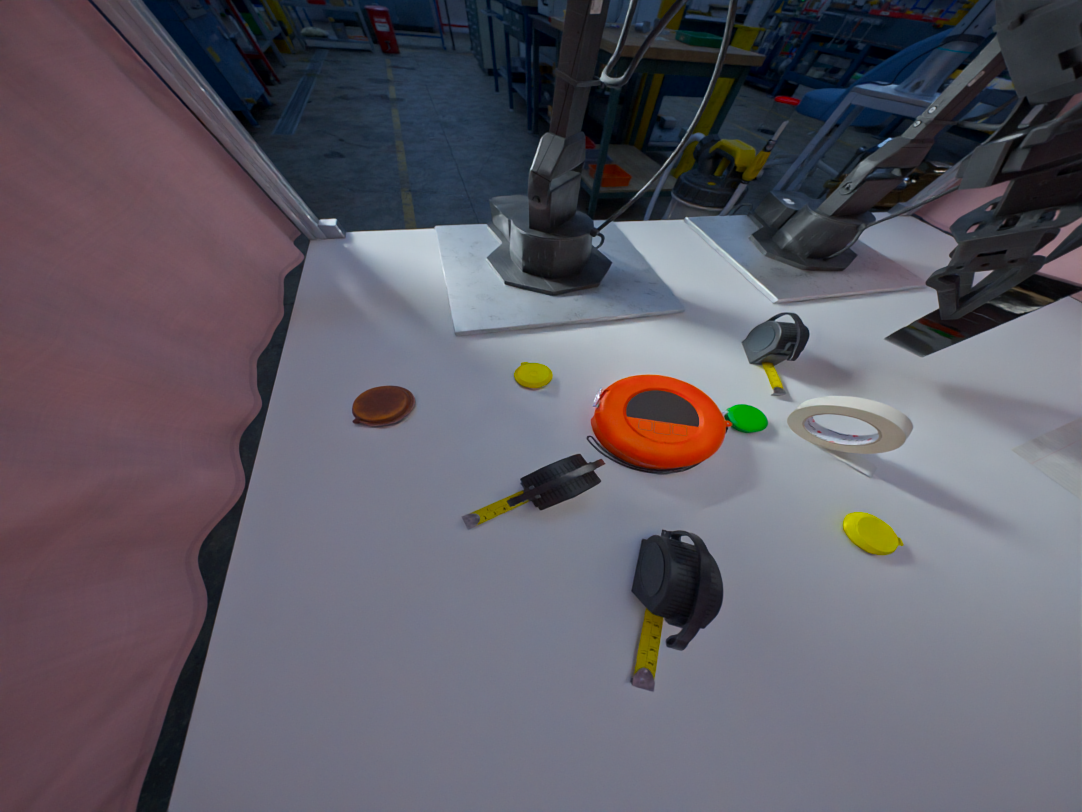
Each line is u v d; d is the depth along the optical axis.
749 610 0.233
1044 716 0.210
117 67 0.258
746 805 0.177
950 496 0.301
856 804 0.180
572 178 0.344
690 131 0.301
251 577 0.221
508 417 0.316
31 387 0.166
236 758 0.173
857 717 0.202
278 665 0.196
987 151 0.197
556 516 0.262
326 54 4.193
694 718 0.196
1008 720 0.207
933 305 0.499
